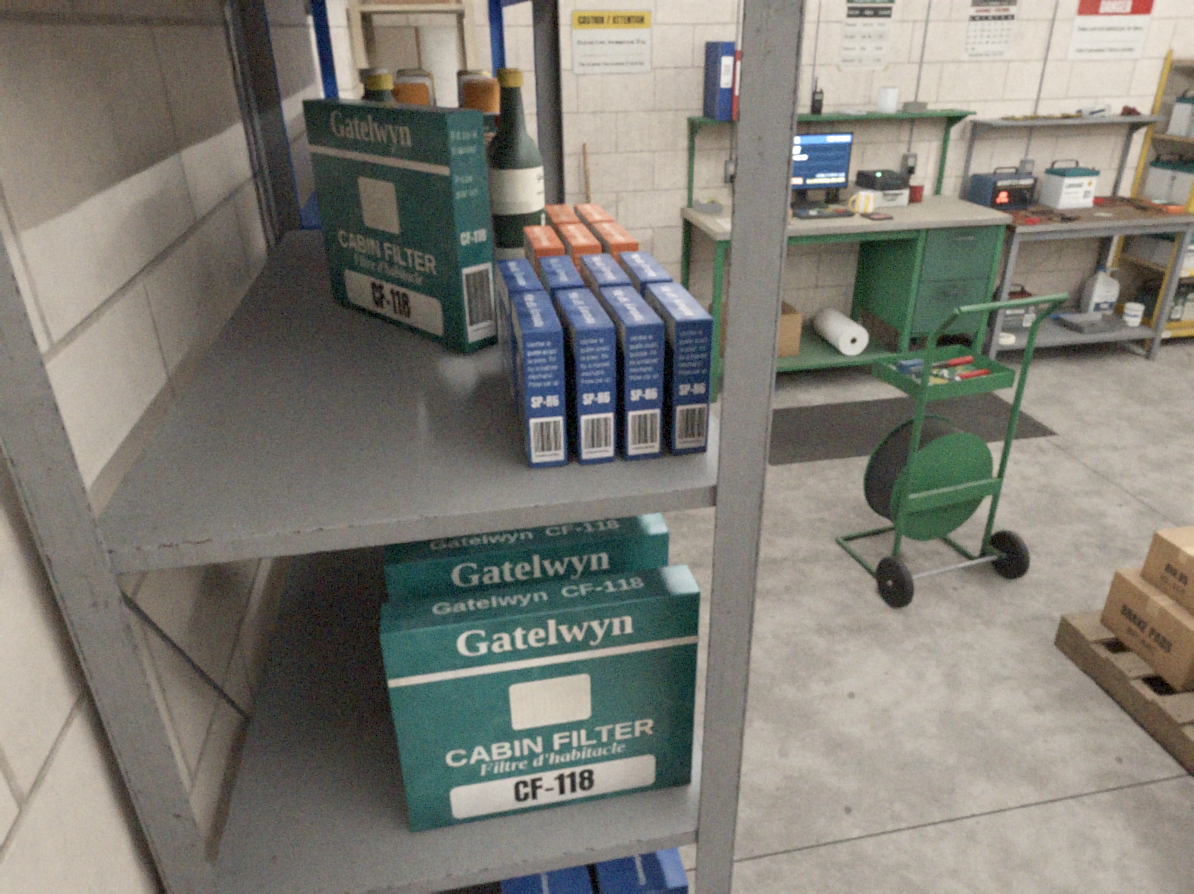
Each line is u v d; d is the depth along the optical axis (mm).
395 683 644
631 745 724
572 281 648
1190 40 4799
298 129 1699
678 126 4448
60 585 500
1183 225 4629
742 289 503
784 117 464
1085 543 3249
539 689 675
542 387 562
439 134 715
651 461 597
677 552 3224
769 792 2211
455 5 3092
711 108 4281
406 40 4023
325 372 759
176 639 738
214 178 1016
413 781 691
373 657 919
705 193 4634
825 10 4338
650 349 562
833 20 4368
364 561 1085
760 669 2633
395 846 706
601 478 575
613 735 714
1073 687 2547
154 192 796
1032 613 2868
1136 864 2011
